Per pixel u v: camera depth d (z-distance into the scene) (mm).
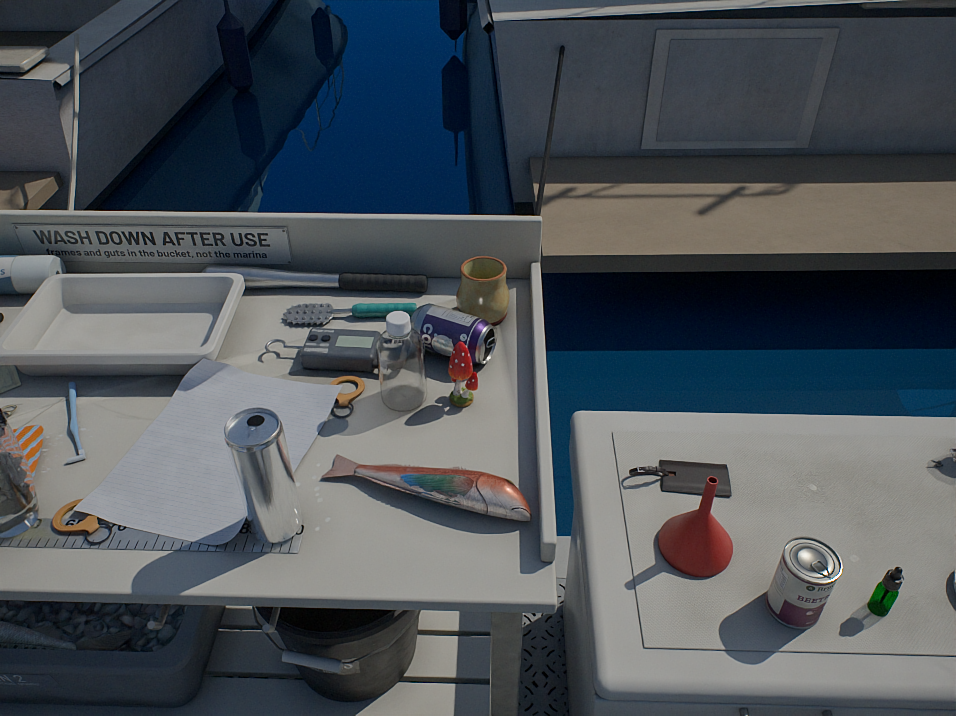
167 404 1036
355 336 1104
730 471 1313
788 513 1242
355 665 1211
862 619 1094
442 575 827
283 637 1205
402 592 811
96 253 1263
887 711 1031
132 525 878
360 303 1185
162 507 899
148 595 812
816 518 1234
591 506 1259
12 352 1039
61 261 1246
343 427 1003
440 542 860
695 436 1378
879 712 1033
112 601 821
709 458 1337
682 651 1060
